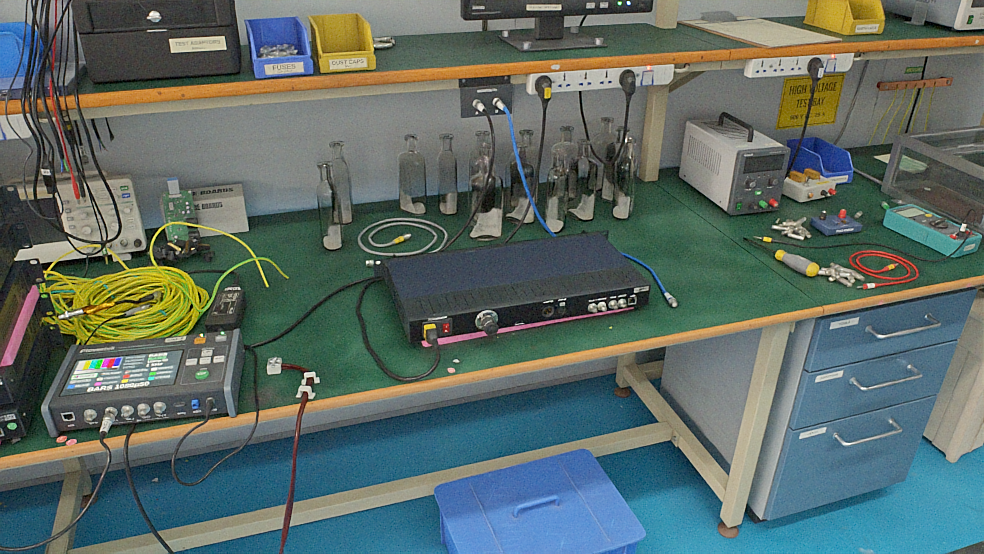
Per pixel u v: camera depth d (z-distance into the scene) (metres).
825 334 1.491
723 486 1.770
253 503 1.865
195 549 1.736
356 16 1.444
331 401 1.124
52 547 1.585
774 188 1.713
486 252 1.426
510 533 1.597
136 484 1.915
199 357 1.122
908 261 1.531
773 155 1.667
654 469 1.987
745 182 1.681
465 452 2.038
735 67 1.576
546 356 1.229
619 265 1.385
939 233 1.569
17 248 1.108
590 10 1.518
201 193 1.599
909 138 1.777
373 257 1.530
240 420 1.088
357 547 1.749
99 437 1.043
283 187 1.745
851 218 1.677
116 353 1.129
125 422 1.054
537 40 1.563
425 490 1.775
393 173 1.815
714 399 1.891
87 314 1.209
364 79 1.320
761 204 1.714
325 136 1.719
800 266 1.475
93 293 1.296
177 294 1.283
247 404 1.112
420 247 1.572
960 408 1.961
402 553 1.736
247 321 1.313
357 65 1.334
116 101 1.210
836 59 1.616
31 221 1.422
